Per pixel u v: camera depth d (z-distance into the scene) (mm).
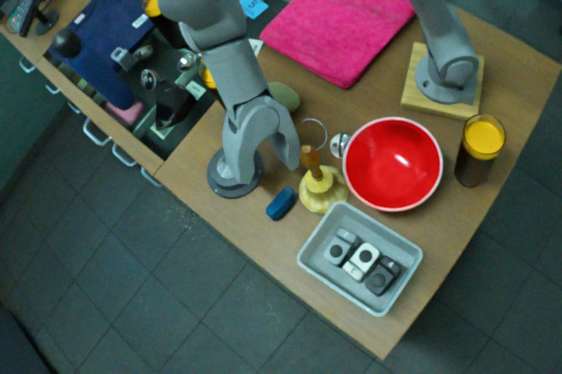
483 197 643
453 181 665
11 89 1829
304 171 736
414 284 627
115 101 838
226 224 738
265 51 846
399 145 680
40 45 1072
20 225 2040
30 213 2047
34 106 1999
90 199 1967
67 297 1818
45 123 2115
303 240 695
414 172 667
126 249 1823
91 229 1907
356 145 669
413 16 779
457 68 585
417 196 622
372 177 683
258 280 1634
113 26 971
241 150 597
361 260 617
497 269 1418
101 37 966
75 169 2057
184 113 829
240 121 591
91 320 1747
